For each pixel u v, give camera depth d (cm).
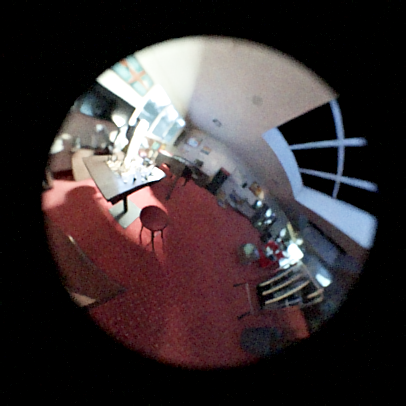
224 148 343.1
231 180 413.5
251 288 71.4
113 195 18.2
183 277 58.0
